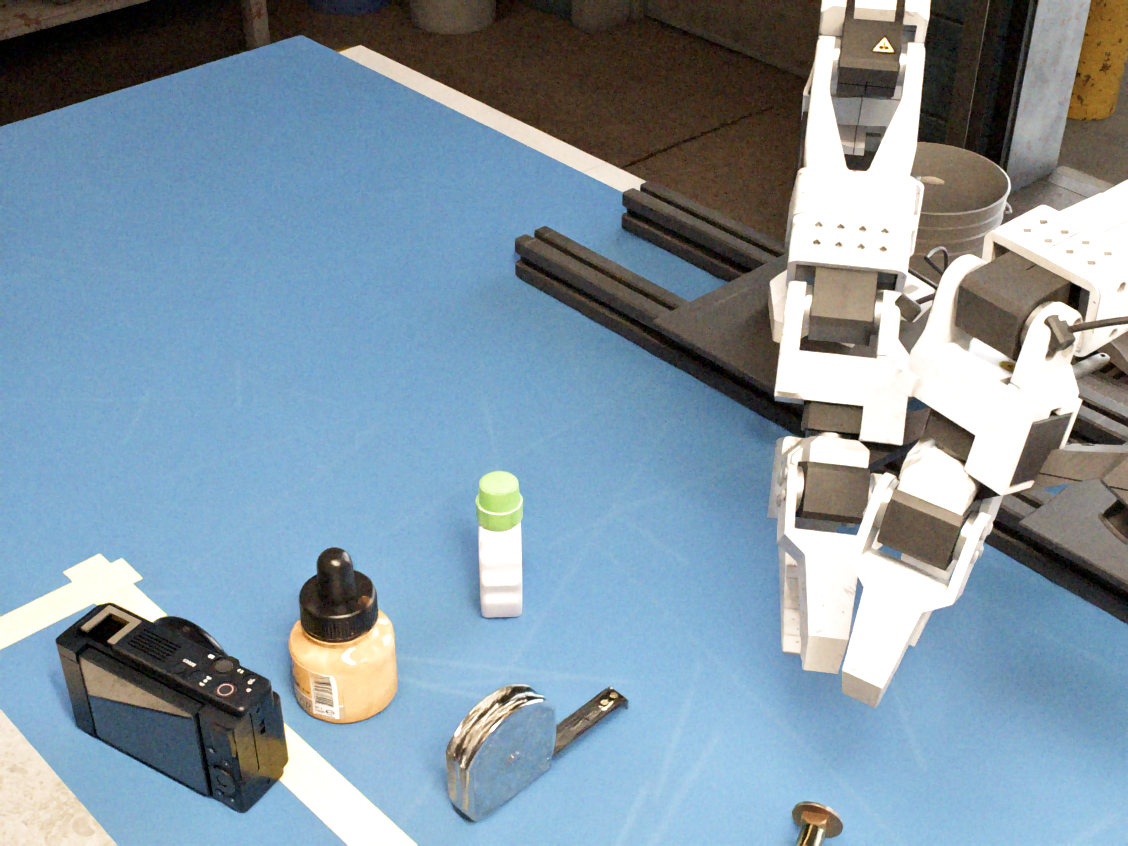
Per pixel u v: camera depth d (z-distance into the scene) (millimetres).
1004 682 773
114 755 730
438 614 810
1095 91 3389
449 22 3787
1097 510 827
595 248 1126
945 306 590
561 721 740
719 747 737
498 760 687
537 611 813
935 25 3063
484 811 697
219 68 1385
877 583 605
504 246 1127
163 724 695
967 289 576
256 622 804
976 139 3051
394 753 733
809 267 727
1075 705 761
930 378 596
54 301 1061
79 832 692
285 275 1092
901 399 698
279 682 770
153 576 833
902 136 739
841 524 728
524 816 703
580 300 1046
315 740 739
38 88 3528
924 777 723
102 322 1039
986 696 766
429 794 713
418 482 901
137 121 1295
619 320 1025
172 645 704
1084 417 907
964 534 589
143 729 707
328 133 1279
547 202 1183
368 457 920
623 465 916
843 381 702
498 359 1007
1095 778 723
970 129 3052
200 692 682
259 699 682
